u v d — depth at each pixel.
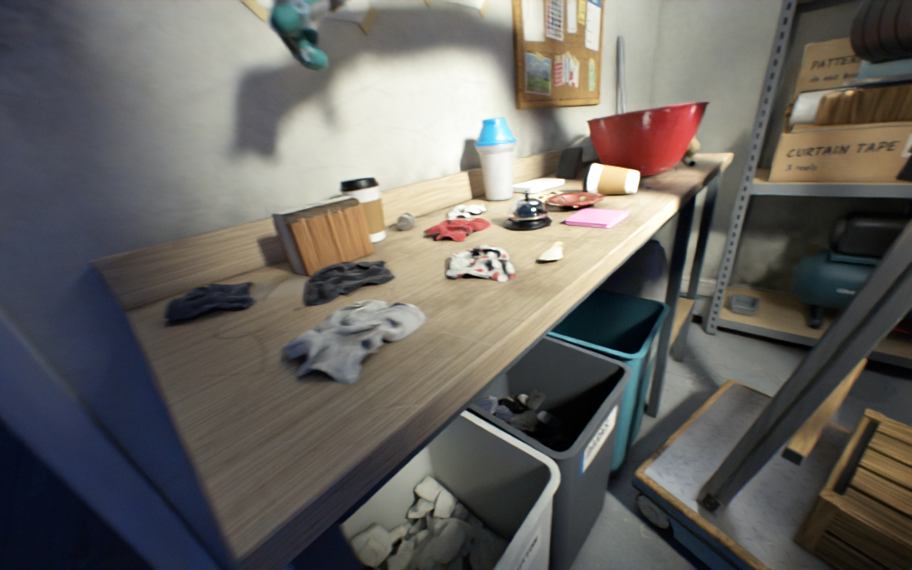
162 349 0.334
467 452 0.738
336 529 0.214
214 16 0.452
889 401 1.195
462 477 0.801
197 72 0.451
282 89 0.528
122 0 0.390
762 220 1.681
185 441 0.220
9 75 0.346
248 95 0.497
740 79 1.528
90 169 0.400
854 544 0.619
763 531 0.732
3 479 1.318
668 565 0.838
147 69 0.417
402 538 0.844
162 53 0.423
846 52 1.238
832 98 0.556
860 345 0.472
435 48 0.720
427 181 0.760
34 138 0.366
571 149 1.004
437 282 0.410
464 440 0.726
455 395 0.247
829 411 0.679
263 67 0.504
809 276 1.390
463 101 0.811
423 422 0.227
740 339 1.592
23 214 0.371
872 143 1.109
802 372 0.539
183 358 0.314
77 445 0.432
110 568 0.977
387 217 0.701
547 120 1.097
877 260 1.257
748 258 1.782
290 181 0.565
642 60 1.580
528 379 1.015
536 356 0.955
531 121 1.033
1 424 1.626
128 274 0.431
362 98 0.626
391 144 0.691
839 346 0.495
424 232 0.587
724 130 1.635
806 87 1.333
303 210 0.478
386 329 0.301
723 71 1.553
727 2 1.458
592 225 0.540
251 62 0.492
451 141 0.810
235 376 0.279
